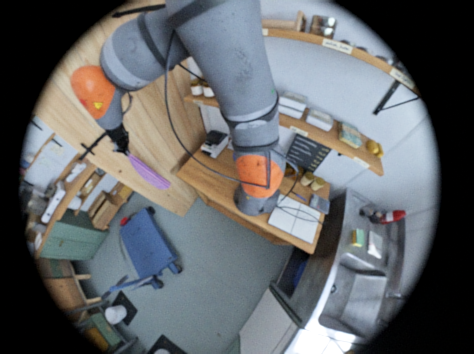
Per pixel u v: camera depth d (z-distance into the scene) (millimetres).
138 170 544
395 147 319
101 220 1278
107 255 1275
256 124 231
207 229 1442
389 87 202
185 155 1044
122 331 778
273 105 211
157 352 662
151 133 657
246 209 664
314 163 698
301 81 412
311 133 397
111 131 309
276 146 284
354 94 317
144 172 561
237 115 220
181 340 814
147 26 99
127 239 1233
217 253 1305
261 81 156
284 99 406
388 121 284
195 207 1584
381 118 299
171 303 1033
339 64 271
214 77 145
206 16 66
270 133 253
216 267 1231
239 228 1428
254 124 231
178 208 1327
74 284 761
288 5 185
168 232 1440
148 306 996
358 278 561
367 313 334
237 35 87
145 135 628
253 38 94
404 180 362
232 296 1071
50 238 618
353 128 374
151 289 1101
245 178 347
